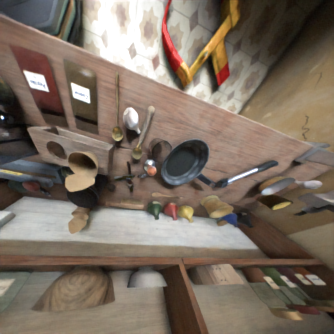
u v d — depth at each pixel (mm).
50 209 478
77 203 316
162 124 292
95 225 467
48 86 220
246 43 608
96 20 540
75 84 218
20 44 189
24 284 271
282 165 414
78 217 423
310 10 538
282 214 554
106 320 256
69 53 198
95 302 169
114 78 224
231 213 632
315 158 359
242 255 535
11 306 239
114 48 606
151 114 260
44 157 262
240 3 519
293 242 499
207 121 290
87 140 309
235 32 580
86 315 254
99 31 564
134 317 271
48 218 439
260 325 321
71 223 386
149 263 254
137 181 454
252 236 650
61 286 175
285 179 440
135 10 524
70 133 293
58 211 480
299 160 386
